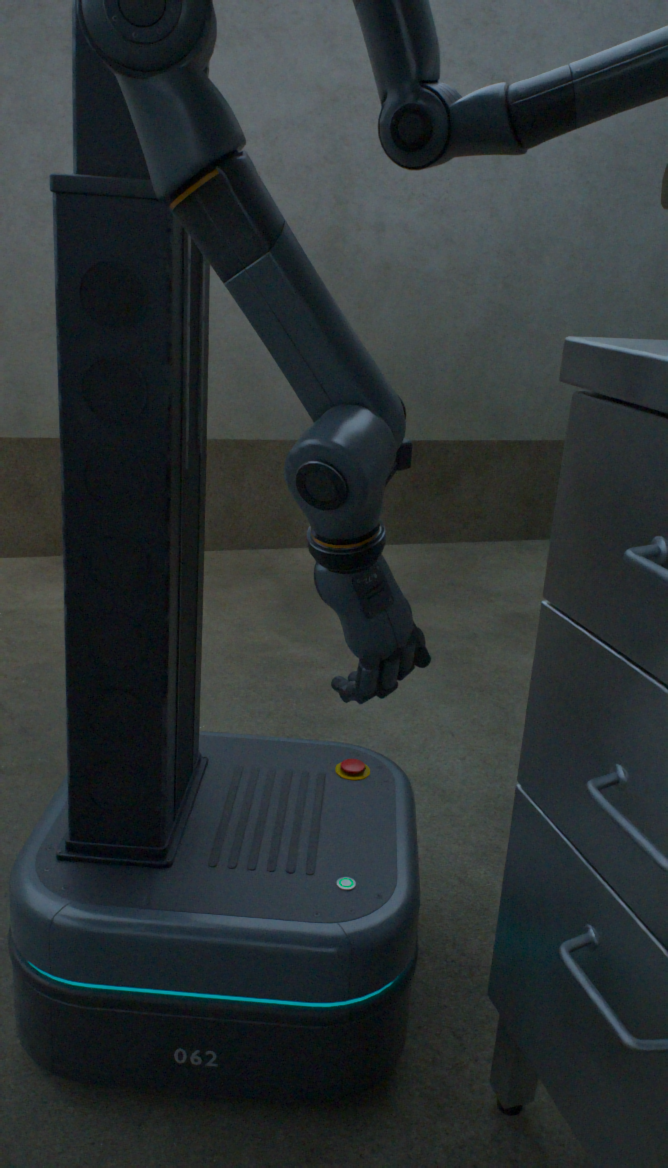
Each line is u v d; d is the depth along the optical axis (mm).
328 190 2690
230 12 2468
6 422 2617
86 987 1003
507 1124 1069
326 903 1024
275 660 2194
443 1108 1085
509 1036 1045
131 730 1021
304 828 1149
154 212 857
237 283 739
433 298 2888
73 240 867
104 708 1014
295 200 2670
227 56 2499
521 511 3230
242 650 2234
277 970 981
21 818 1555
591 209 2958
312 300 732
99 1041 1018
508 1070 1050
